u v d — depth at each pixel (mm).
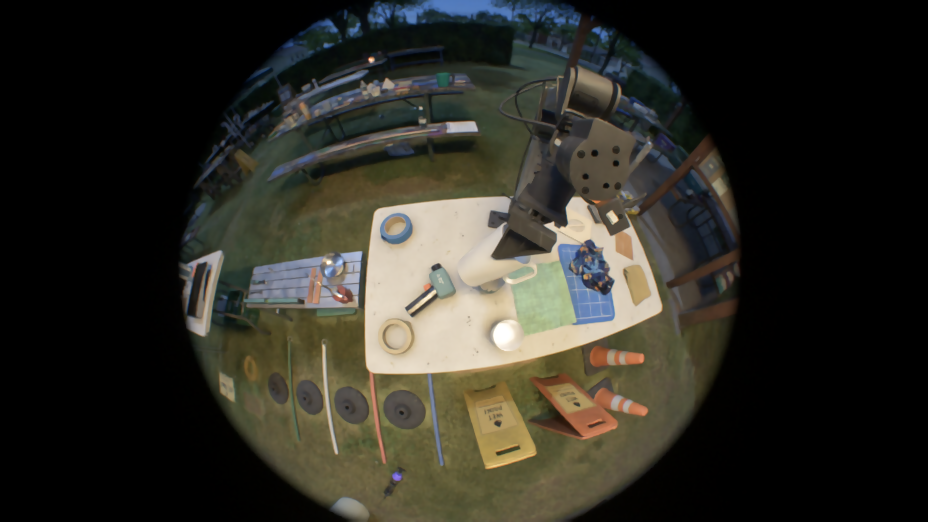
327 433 836
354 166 1828
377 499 615
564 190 201
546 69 4944
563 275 575
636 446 695
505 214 660
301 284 801
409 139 1384
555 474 721
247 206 1725
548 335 505
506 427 626
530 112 2469
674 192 1299
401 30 3043
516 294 554
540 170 214
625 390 954
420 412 957
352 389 995
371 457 788
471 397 943
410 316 528
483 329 516
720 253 891
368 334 503
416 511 591
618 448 733
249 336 1037
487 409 796
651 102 2567
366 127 2244
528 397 987
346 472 702
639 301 531
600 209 186
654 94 2294
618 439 768
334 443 789
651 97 2457
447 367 473
